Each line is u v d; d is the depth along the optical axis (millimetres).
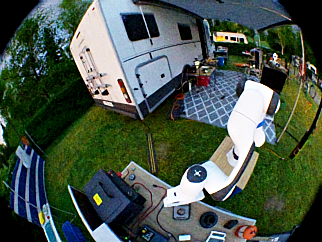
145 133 2259
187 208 501
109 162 1904
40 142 2640
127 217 477
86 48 1369
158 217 535
